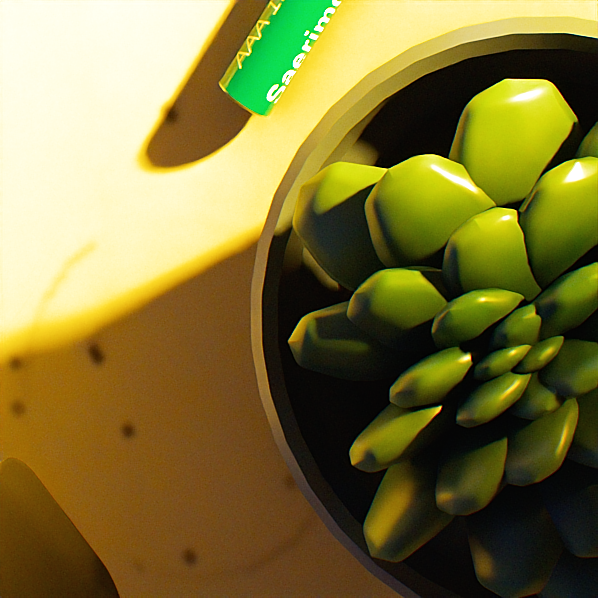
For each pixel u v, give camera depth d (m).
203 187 0.289
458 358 0.193
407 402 0.196
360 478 0.233
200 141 0.288
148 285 0.294
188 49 0.288
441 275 0.196
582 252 0.196
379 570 0.221
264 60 0.272
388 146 0.233
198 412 0.291
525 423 0.193
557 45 0.209
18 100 0.301
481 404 0.191
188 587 0.294
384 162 0.236
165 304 0.293
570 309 0.187
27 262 0.302
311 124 0.281
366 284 0.199
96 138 0.296
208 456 0.291
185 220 0.290
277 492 0.287
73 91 0.297
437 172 0.199
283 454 0.226
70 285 0.299
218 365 0.290
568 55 0.220
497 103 0.198
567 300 0.186
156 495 0.295
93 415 0.299
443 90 0.227
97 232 0.297
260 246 0.225
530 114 0.199
